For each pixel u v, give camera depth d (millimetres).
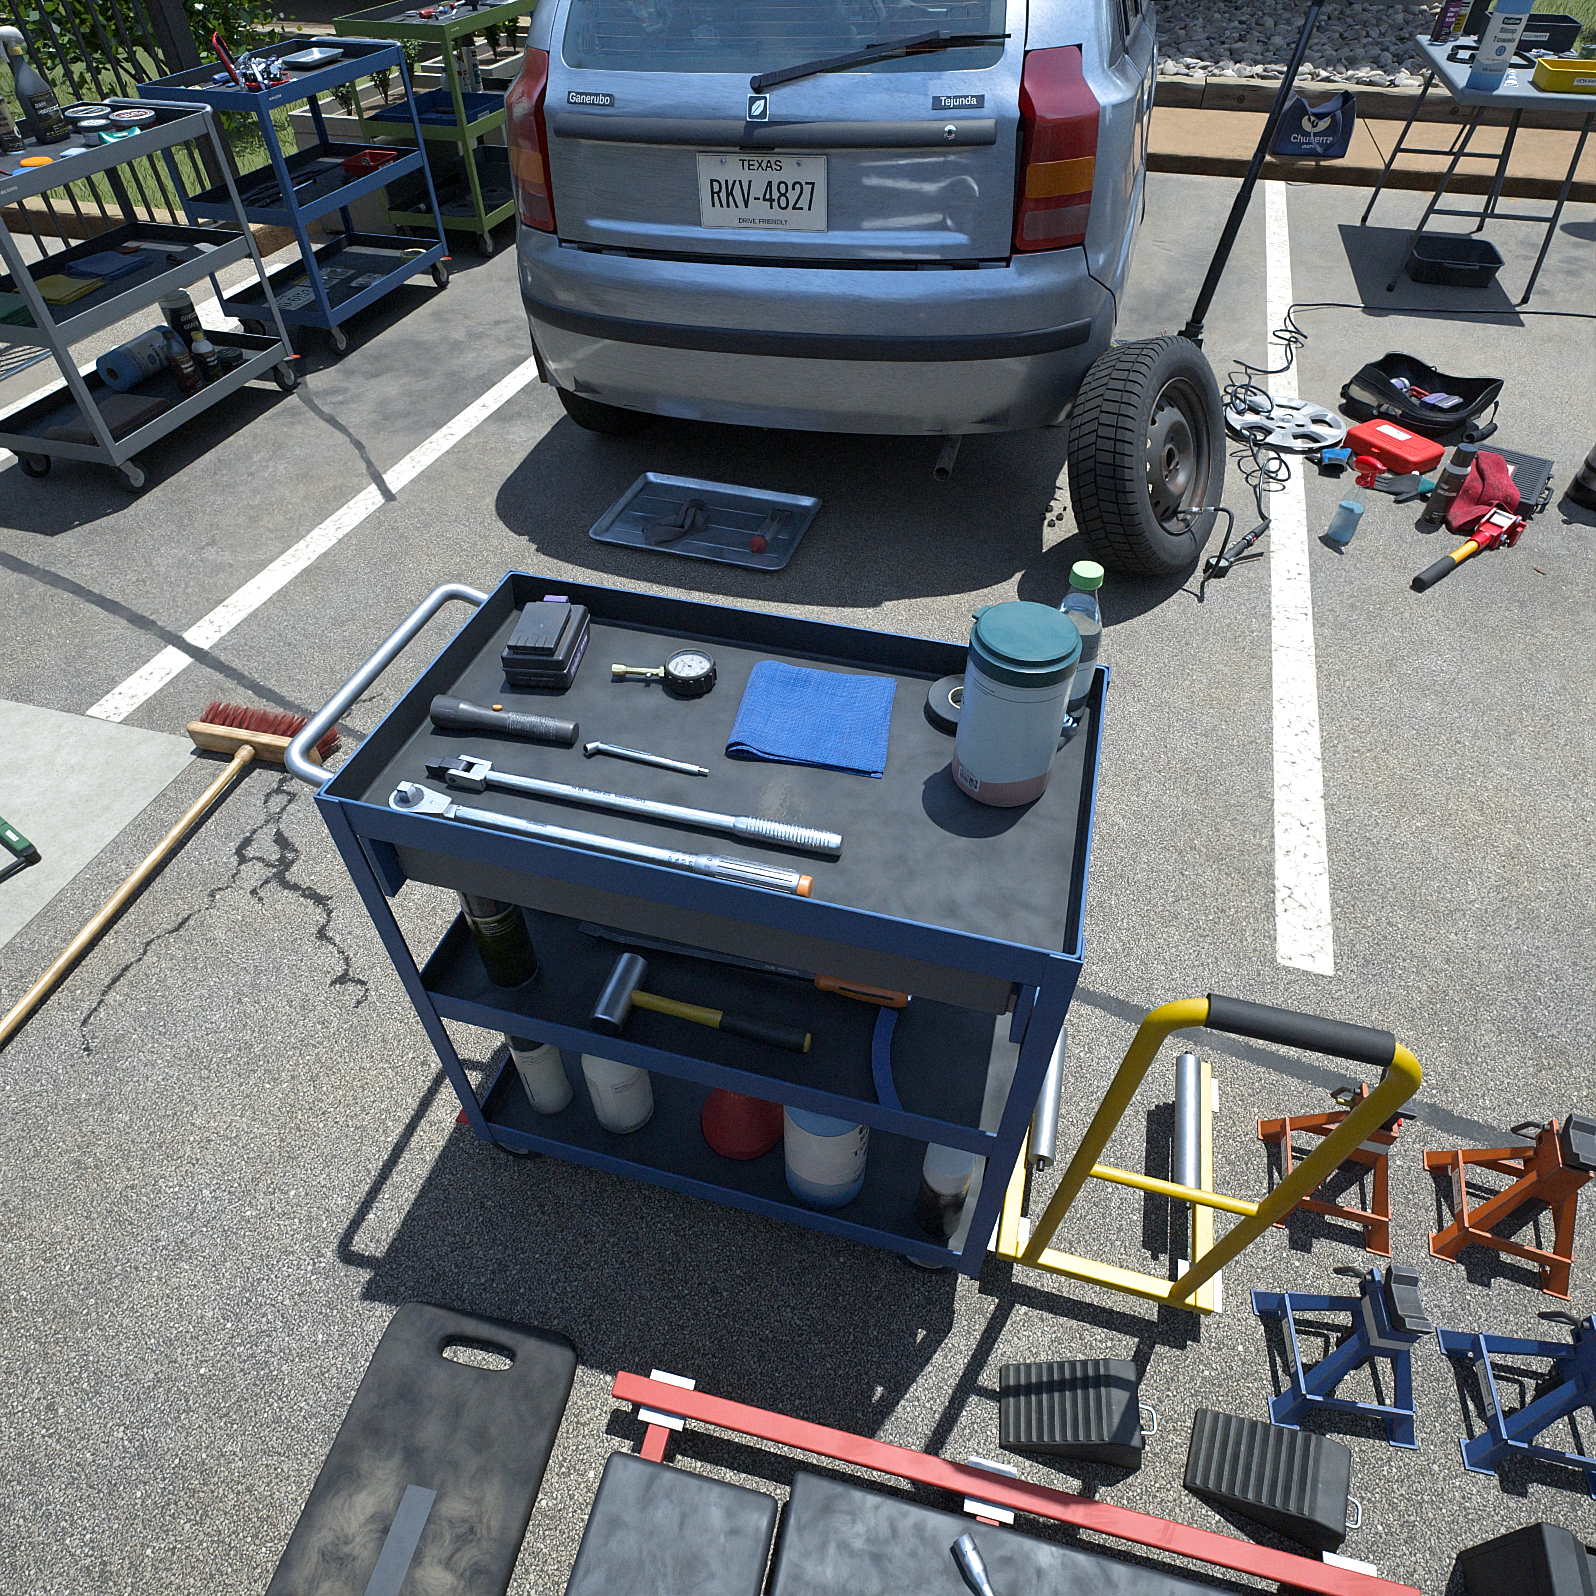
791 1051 1247
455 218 4562
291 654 2579
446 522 3035
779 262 2412
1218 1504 1310
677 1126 1539
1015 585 2798
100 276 3167
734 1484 1243
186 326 3523
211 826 2156
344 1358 1431
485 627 1258
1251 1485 1274
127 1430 1369
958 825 1050
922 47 2388
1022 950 882
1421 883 2044
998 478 3224
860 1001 1297
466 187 5056
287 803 2205
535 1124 1541
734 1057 1241
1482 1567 1220
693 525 2978
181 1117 1688
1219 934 1954
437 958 1297
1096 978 1883
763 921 955
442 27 4041
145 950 1929
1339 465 3252
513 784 1072
